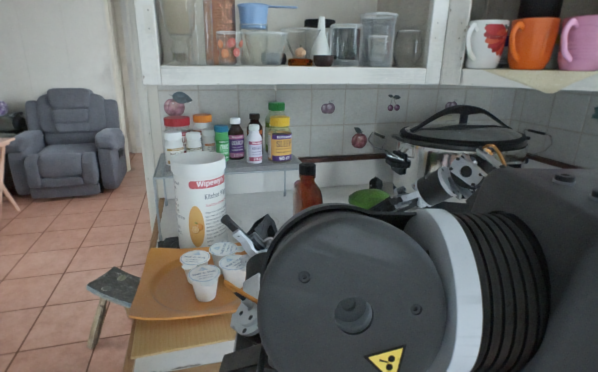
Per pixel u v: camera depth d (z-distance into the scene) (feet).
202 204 2.334
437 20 2.692
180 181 2.302
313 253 0.611
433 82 2.839
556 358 0.599
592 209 0.611
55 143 12.461
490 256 0.639
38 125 12.280
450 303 0.625
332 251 0.612
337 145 3.881
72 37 12.694
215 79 2.415
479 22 2.639
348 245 0.612
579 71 2.403
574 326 0.579
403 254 0.612
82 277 7.454
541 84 2.517
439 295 0.613
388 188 3.907
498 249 0.648
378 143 4.001
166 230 2.880
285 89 3.563
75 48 12.816
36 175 10.872
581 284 0.563
